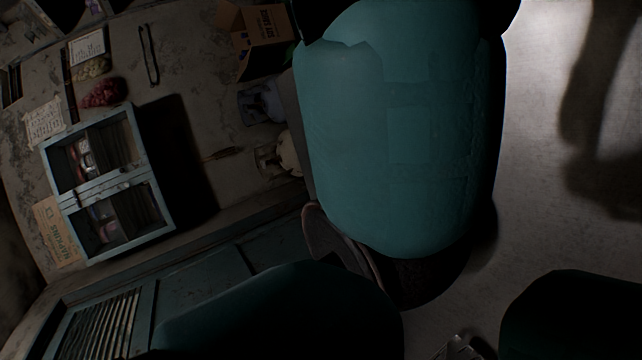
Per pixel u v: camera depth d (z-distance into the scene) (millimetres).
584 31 50
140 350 513
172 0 1131
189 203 1385
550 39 65
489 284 137
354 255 105
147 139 1136
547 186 90
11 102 716
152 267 997
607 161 59
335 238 121
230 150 1418
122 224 963
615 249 58
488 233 129
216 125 1423
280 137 1447
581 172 72
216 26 1320
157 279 937
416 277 100
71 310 721
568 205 81
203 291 805
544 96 78
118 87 1043
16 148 764
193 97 1335
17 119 749
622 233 54
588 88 59
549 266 95
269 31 1183
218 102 1413
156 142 1257
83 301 800
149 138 1213
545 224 94
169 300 778
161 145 1274
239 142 1504
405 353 276
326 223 119
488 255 133
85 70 940
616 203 57
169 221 1075
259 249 1030
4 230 637
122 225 1005
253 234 1167
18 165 782
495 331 138
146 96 1195
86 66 927
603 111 55
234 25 1283
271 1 1449
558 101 73
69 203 807
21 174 799
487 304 141
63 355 454
